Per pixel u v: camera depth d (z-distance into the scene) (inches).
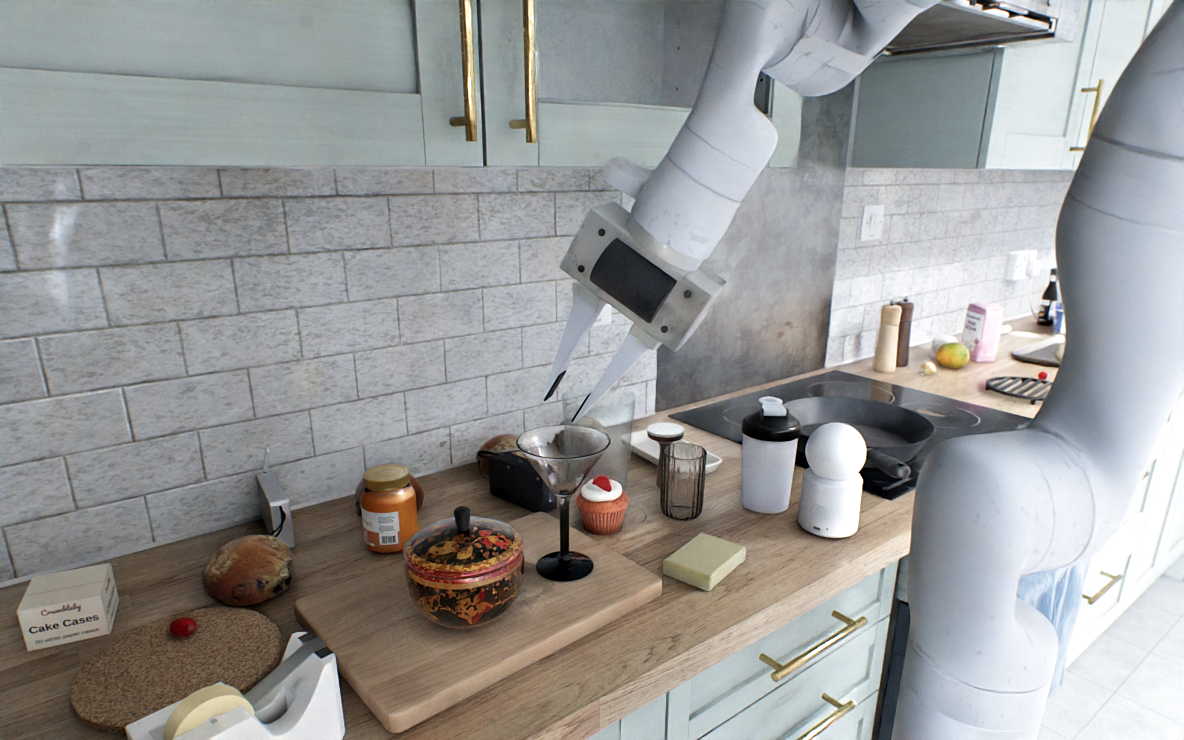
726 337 64.34
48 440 35.37
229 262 38.34
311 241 40.63
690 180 21.65
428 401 47.65
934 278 84.34
